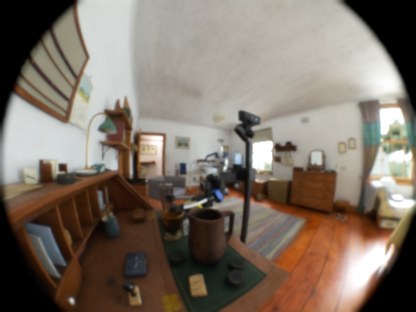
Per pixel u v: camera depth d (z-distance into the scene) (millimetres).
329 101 1682
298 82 1467
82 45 185
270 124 3413
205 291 183
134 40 779
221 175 670
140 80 1590
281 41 804
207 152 4602
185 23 703
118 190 597
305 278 561
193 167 4304
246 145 758
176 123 3926
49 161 138
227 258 318
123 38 570
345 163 1583
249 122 679
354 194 1349
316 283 460
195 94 2259
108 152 944
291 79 1447
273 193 2949
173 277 230
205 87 2004
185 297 170
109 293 119
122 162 2005
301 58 954
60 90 186
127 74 1119
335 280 370
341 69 777
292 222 1628
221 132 4945
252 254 327
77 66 231
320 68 977
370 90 703
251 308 134
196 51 1130
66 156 320
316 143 2200
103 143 733
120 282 166
